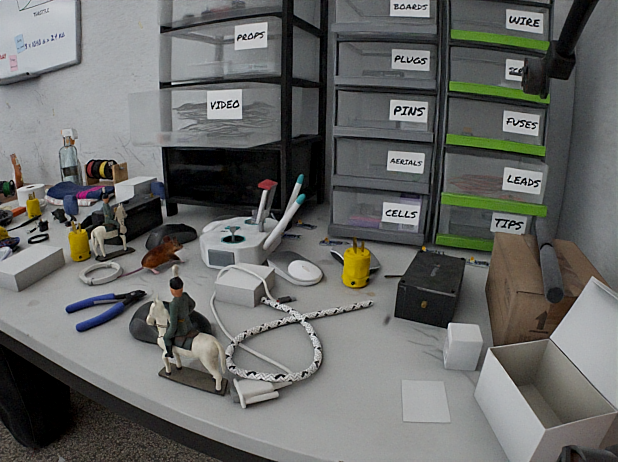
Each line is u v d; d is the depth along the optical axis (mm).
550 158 837
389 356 409
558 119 798
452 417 315
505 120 620
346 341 437
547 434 221
